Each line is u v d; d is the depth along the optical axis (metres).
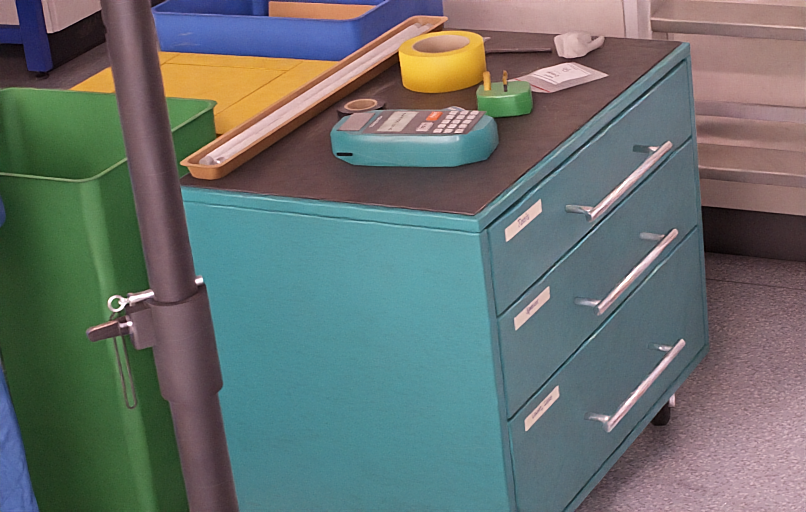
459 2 3.404
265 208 2.304
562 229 2.350
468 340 2.236
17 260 2.560
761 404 2.882
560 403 2.396
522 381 2.298
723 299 3.221
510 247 2.236
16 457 2.373
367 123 2.367
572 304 2.396
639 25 3.075
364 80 2.621
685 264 2.704
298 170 2.358
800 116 3.069
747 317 3.150
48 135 2.832
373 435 2.363
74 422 2.647
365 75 2.619
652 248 2.501
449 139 2.295
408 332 2.273
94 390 2.598
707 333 2.809
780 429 2.808
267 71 2.944
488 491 2.311
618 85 2.505
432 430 2.315
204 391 1.766
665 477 2.726
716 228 3.366
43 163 2.856
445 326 2.244
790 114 3.076
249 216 2.320
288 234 2.302
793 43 3.149
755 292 3.230
